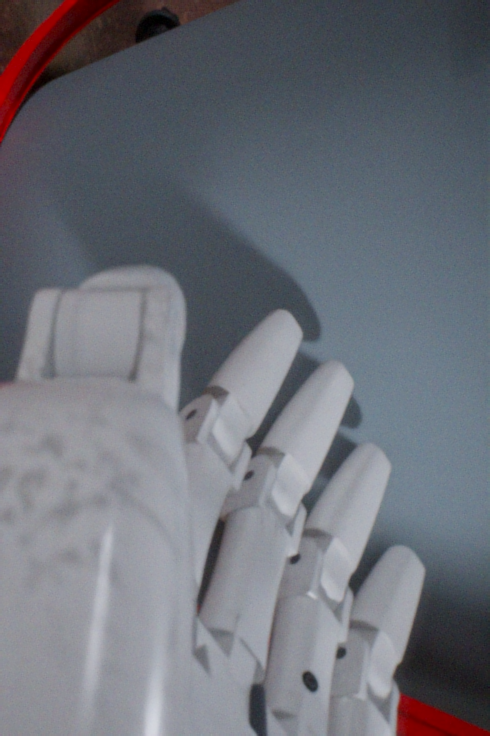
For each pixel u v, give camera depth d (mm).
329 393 158
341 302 176
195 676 90
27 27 313
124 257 218
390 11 188
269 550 131
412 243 166
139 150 225
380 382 172
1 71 294
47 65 300
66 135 254
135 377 61
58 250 235
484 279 156
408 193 168
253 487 142
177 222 207
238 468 135
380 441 174
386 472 162
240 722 94
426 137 167
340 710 136
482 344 157
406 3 186
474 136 161
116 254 220
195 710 84
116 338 62
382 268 170
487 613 177
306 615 135
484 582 173
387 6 190
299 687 123
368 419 175
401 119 172
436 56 172
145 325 61
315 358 180
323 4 208
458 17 173
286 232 186
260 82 205
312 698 123
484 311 156
